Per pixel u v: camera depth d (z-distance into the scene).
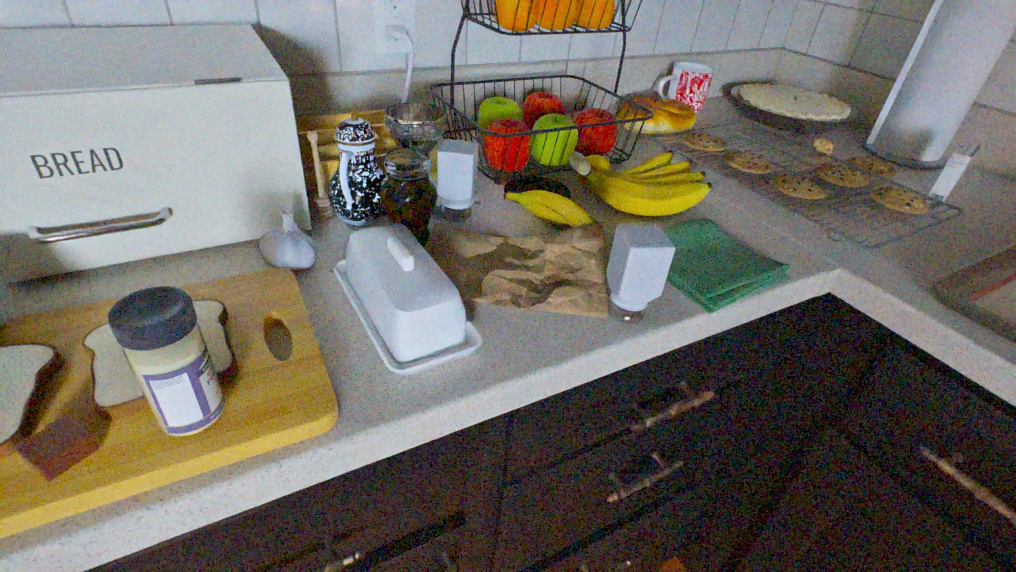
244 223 0.599
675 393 0.677
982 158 1.018
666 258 0.507
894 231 0.775
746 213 0.790
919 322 0.615
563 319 0.554
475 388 0.467
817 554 0.835
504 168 0.803
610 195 0.732
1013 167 0.981
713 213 0.778
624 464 0.722
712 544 1.070
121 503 0.359
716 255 0.667
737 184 0.870
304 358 0.456
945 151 1.066
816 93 1.180
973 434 0.604
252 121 0.546
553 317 0.555
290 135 0.571
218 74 0.534
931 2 1.047
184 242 0.579
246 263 0.591
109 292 0.534
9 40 0.575
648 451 0.737
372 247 0.522
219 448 0.378
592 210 0.757
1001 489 0.592
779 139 1.068
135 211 0.539
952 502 0.645
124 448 0.373
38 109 0.460
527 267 0.624
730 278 0.619
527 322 0.545
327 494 0.463
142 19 0.709
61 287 0.535
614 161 0.870
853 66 1.196
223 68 0.552
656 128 1.015
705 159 0.949
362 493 0.480
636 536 0.932
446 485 0.542
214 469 0.385
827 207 0.796
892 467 0.714
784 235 0.743
